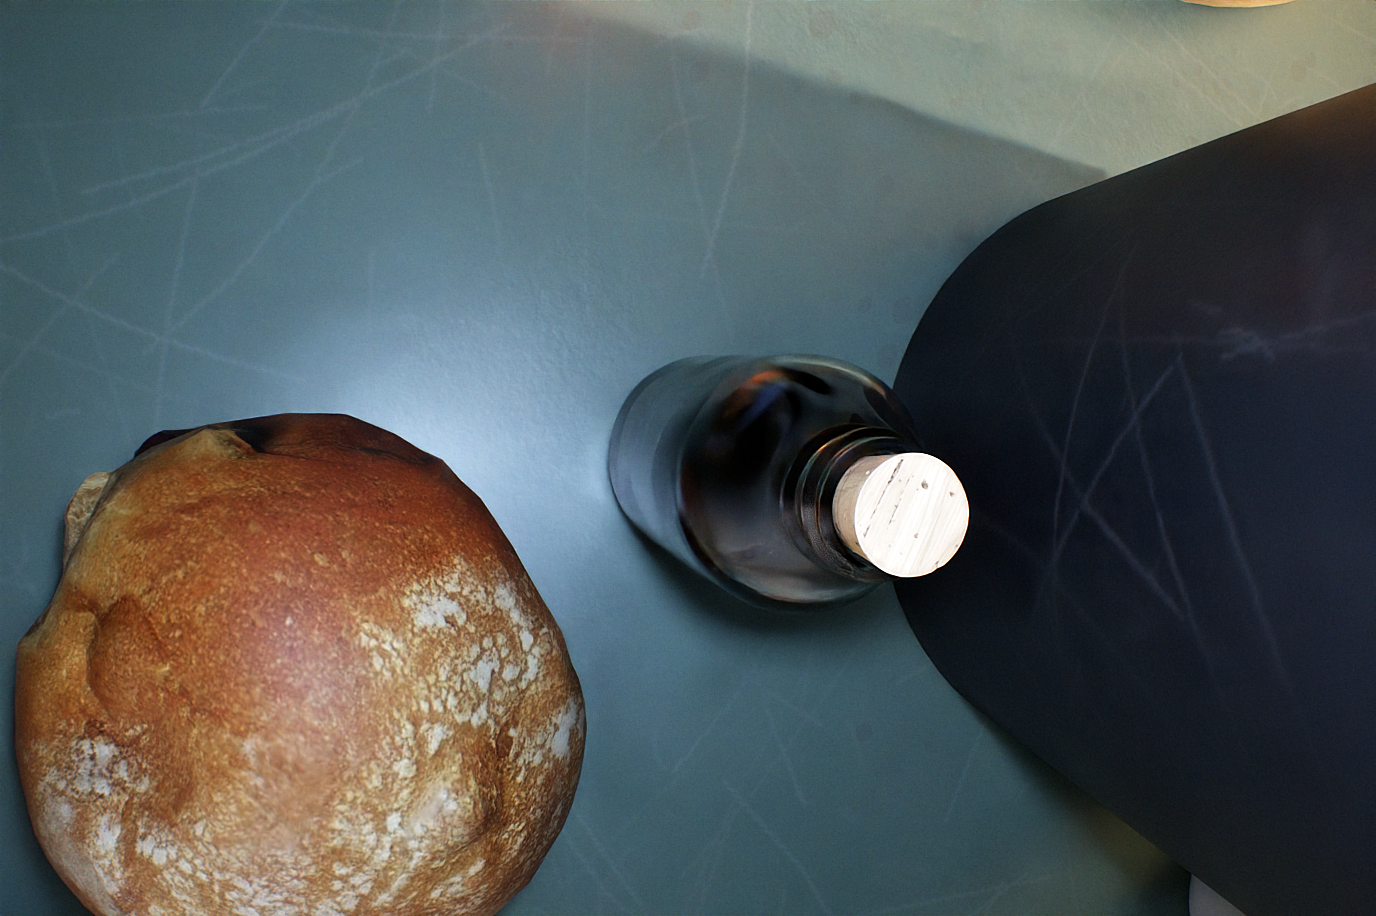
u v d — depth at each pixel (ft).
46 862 0.676
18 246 0.644
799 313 0.779
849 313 0.789
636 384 0.754
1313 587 0.364
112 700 0.536
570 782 0.649
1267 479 0.394
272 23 0.673
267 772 0.511
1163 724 0.471
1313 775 0.370
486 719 0.577
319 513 0.561
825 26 0.767
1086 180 0.830
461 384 0.724
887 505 0.447
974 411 0.654
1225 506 0.416
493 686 0.586
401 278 0.709
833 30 0.769
